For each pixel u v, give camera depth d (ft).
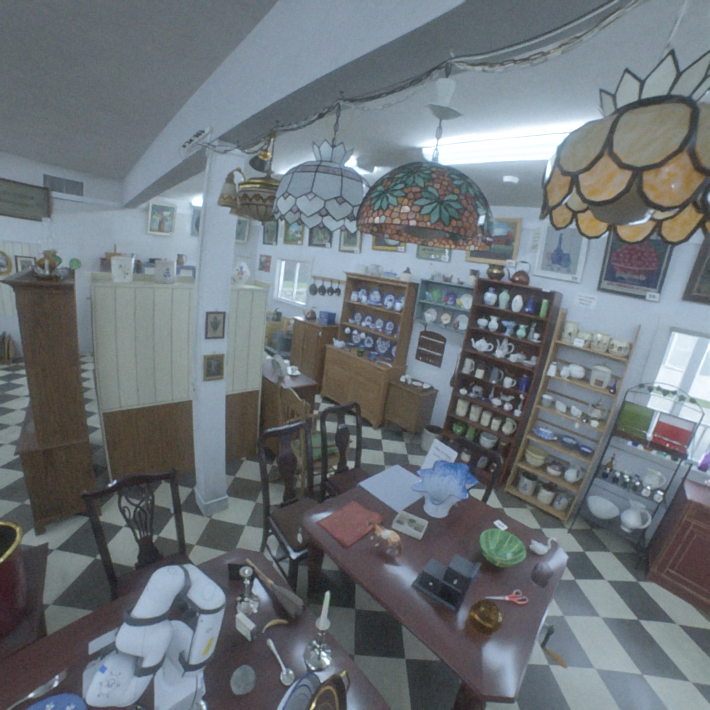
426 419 13.927
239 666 2.975
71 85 6.730
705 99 3.729
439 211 2.398
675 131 1.331
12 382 12.522
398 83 3.059
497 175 8.213
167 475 5.048
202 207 6.471
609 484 9.247
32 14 4.825
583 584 7.119
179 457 9.269
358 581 4.382
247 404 10.569
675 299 7.774
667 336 7.978
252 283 10.544
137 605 2.190
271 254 22.840
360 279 16.611
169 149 8.379
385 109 5.708
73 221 15.492
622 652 5.627
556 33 2.027
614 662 5.438
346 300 16.253
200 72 5.820
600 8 2.001
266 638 3.316
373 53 2.844
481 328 11.401
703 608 6.704
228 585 3.913
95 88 6.735
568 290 9.936
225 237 6.547
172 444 9.011
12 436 9.145
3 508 6.659
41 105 7.952
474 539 5.462
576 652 5.529
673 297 7.804
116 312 7.083
